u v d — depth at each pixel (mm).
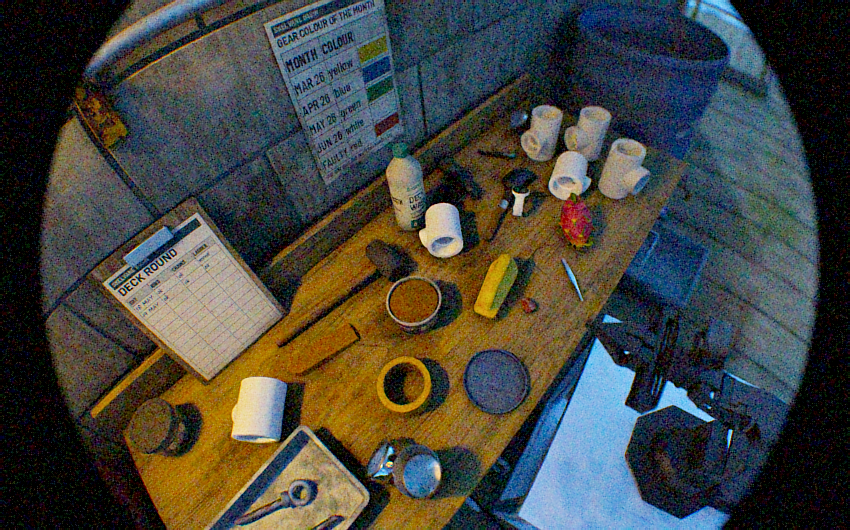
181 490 560
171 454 587
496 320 721
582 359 935
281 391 616
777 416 347
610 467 613
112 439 675
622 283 1698
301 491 554
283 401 617
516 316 723
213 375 687
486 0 889
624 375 715
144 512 575
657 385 408
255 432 545
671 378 423
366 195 861
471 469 561
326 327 746
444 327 722
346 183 865
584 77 1178
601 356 746
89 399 588
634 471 596
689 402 663
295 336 739
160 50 439
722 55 1040
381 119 838
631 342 429
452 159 1056
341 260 854
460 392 640
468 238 861
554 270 783
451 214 806
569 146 982
